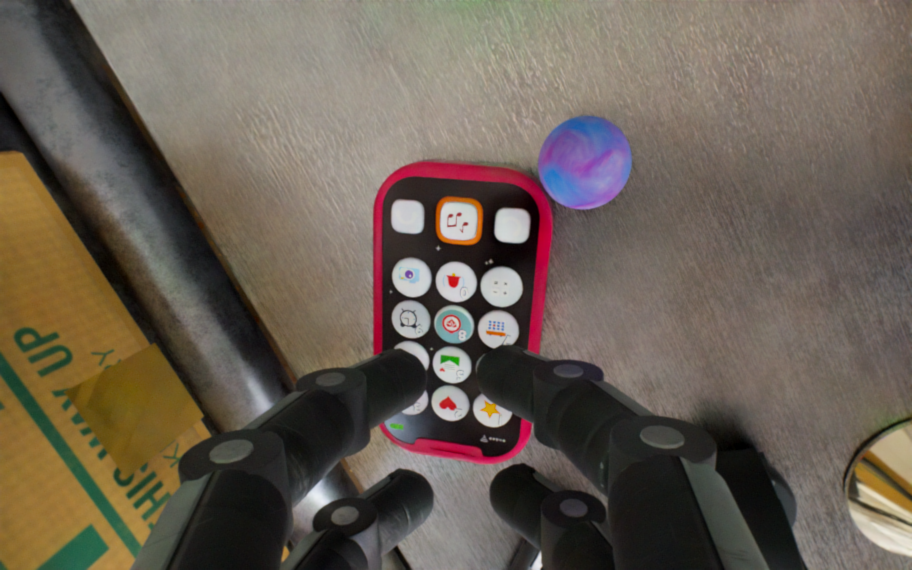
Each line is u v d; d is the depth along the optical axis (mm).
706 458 92
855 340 241
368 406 133
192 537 77
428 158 254
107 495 259
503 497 153
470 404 266
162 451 293
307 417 114
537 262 238
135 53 268
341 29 245
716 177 232
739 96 222
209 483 90
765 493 229
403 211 242
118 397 284
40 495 235
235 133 270
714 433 266
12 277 262
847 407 250
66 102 289
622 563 78
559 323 265
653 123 231
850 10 206
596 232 249
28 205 284
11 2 280
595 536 130
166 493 285
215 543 76
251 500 88
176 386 317
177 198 322
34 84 285
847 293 236
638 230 245
